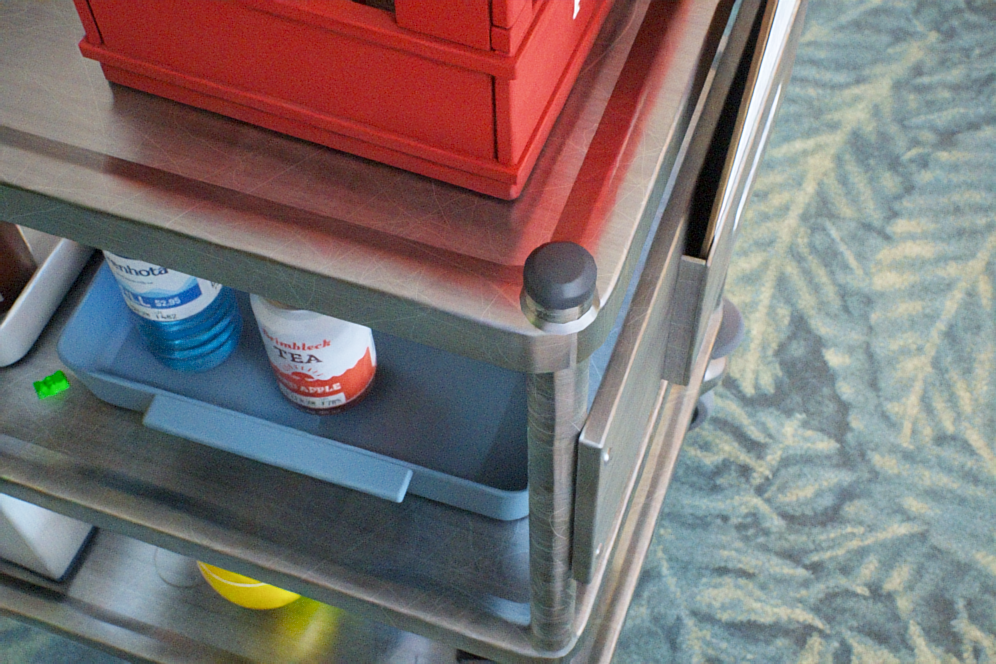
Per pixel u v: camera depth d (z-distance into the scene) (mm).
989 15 1843
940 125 1742
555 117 536
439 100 484
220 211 510
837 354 1562
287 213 518
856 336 1575
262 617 1147
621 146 525
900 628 1387
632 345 575
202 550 819
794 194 1687
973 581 1413
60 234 539
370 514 833
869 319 1587
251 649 1133
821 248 1642
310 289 506
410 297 489
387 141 511
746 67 696
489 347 496
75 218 523
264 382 878
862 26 1837
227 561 820
